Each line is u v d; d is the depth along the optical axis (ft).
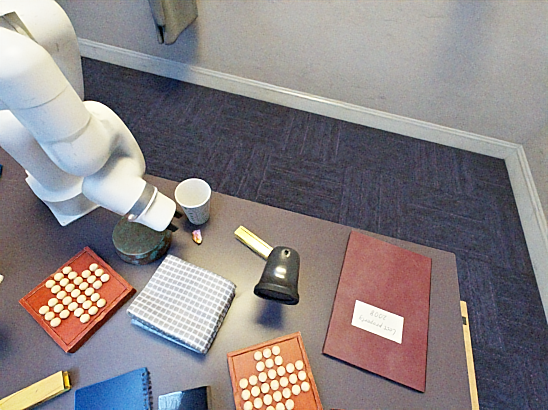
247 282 2.221
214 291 1.940
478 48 5.681
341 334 2.036
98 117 1.461
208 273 2.000
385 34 5.852
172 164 6.364
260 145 6.938
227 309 2.037
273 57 6.800
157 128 6.874
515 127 6.856
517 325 5.278
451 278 2.421
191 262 2.256
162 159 6.407
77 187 2.212
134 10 6.640
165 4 4.816
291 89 7.398
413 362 1.989
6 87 1.077
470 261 5.876
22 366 1.792
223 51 6.967
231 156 6.663
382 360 1.975
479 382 4.709
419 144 7.546
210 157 6.582
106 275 2.009
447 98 6.653
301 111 7.739
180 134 6.852
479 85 6.253
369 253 2.393
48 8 1.317
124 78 7.683
